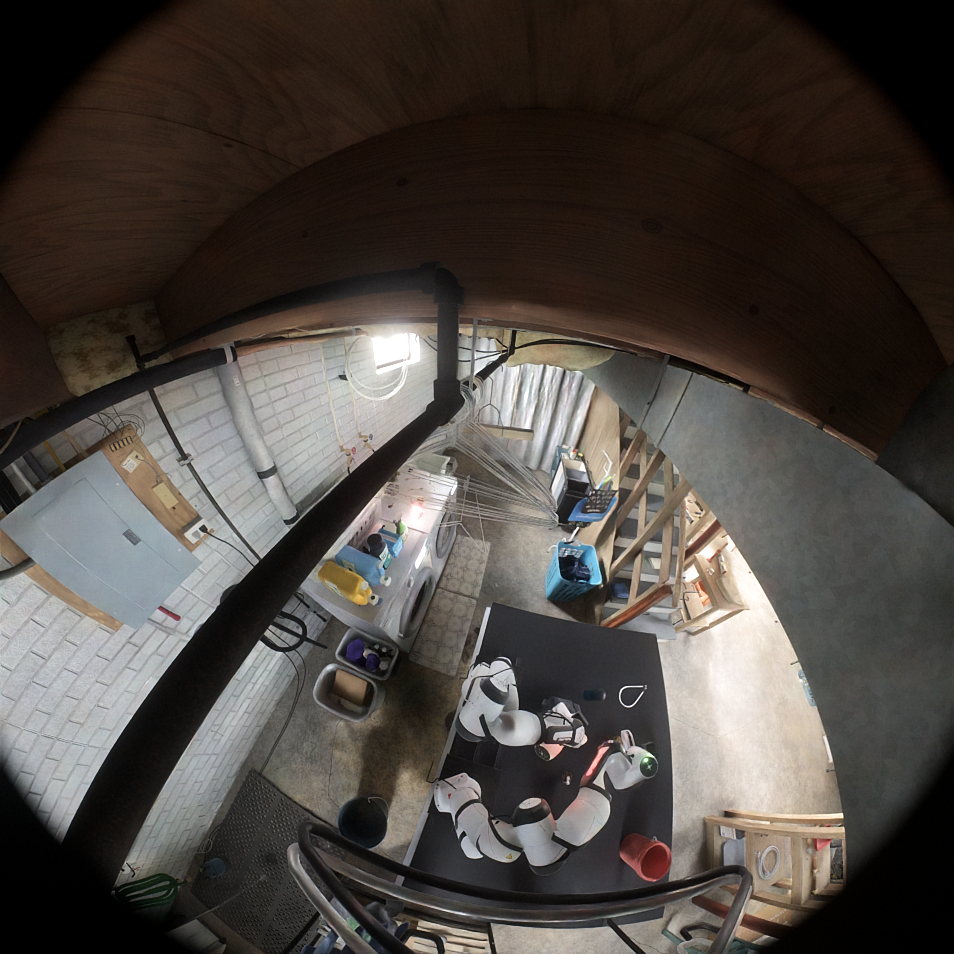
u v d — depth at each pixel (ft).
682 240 0.391
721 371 0.567
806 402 0.448
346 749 2.832
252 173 0.348
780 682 2.714
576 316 0.641
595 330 0.649
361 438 5.946
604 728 2.366
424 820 1.290
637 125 0.218
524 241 0.542
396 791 2.298
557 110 0.252
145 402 1.264
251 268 0.728
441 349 0.660
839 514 0.276
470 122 0.320
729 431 0.862
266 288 0.791
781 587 0.434
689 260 0.417
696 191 0.283
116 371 0.852
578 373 9.148
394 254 0.641
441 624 5.791
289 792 1.669
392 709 3.799
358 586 3.080
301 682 3.807
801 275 0.253
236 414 2.330
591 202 0.417
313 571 3.501
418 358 8.172
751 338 0.456
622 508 5.815
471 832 0.805
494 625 4.084
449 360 0.680
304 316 0.857
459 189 0.473
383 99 0.222
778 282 0.313
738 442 0.796
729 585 4.171
